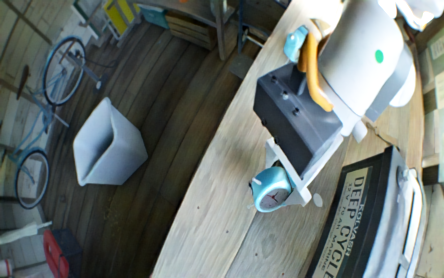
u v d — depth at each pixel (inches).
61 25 31.02
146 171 51.24
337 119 4.78
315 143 4.46
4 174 22.01
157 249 50.28
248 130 16.10
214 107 51.64
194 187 15.97
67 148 52.45
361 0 3.25
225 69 52.11
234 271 15.65
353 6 3.70
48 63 28.31
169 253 15.78
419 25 5.39
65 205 50.34
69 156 52.30
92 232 50.82
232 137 16.09
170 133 51.56
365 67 4.46
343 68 5.15
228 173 15.97
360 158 15.87
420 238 5.88
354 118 6.10
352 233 10.65
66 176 51.98
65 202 50.17
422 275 9.79
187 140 51.38
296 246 15.65
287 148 5.37
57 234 41.98
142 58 53.02
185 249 15.77
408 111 15.98
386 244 7.76
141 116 52.02
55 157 52.57
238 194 15.89
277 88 4.95
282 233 15.72
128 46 53.54
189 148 51.28
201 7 38.53
